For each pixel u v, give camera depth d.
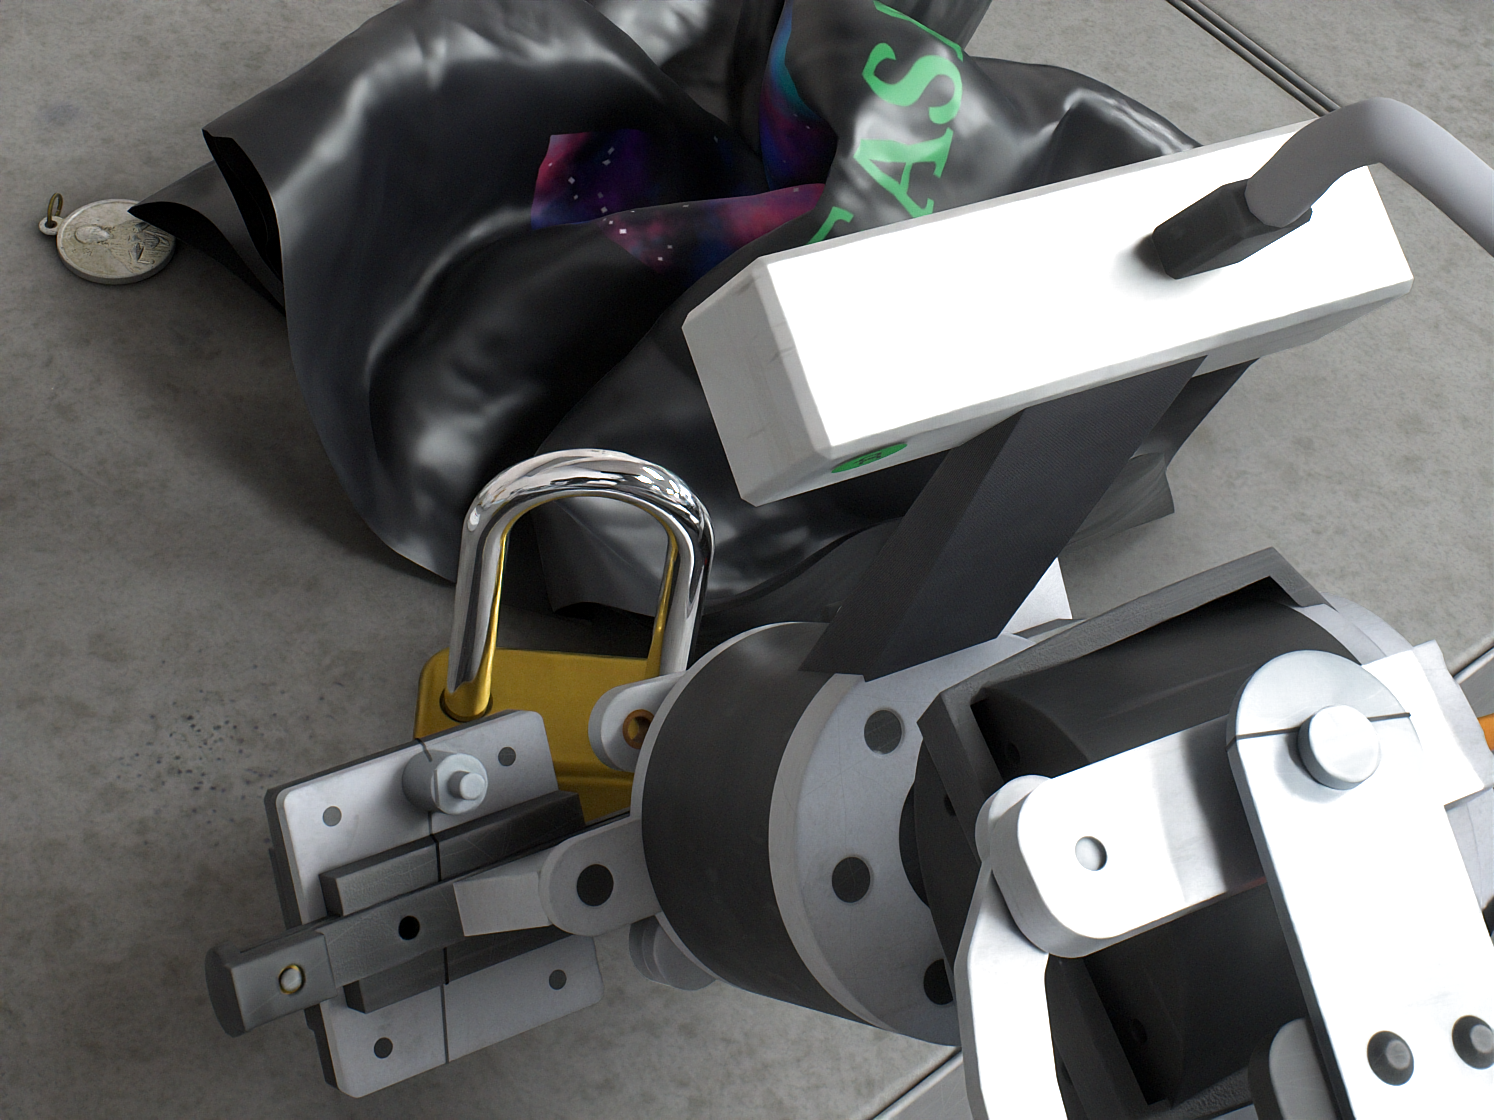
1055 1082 0.327
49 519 0.598
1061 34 0.762
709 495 0.594
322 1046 0.453
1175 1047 0.346
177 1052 0.518
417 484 0.600
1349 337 0.694
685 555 0.497
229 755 0.563
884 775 0.410
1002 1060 0.326
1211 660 0.367
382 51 0.601
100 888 0.539
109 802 0.552
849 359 0.341
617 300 0.607
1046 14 0.767
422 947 0.444
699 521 0.494
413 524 0.596
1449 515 0.656
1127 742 0.353
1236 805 0.342
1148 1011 0.349
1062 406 0.361
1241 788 0.336
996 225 0.356
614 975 0.540
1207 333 0.363
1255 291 0.368
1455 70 0.775
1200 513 0.645
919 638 0.406
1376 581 0.639
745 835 0.416
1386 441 0.670
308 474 0.616
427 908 0.445
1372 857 0.336
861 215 0.567
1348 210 0.379
